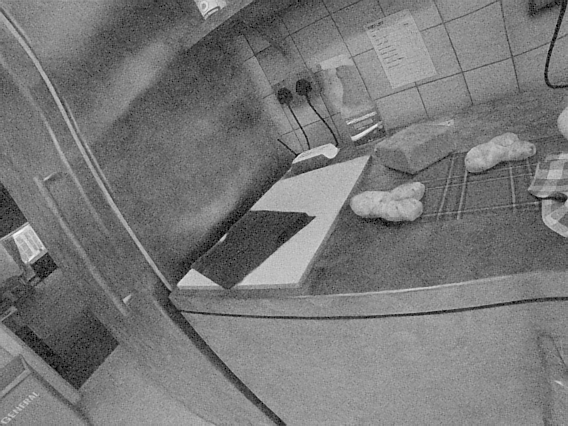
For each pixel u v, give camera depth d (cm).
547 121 45.4
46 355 223.8
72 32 51.1
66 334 317.1
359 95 78.4
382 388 44.4
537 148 39.5
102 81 56.7
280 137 108.6
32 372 138.7
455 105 77.8
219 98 86.9
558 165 31.6
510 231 29.4
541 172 33.3
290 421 73.8
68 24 50.5
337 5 76.8
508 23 59.5
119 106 60.0
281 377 57.0
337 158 88.2
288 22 85.9
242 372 64.5
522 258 25.3
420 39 72.2
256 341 52.2
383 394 45.4
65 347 282.5
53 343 310.1
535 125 46.4
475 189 40.1
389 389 43.8
